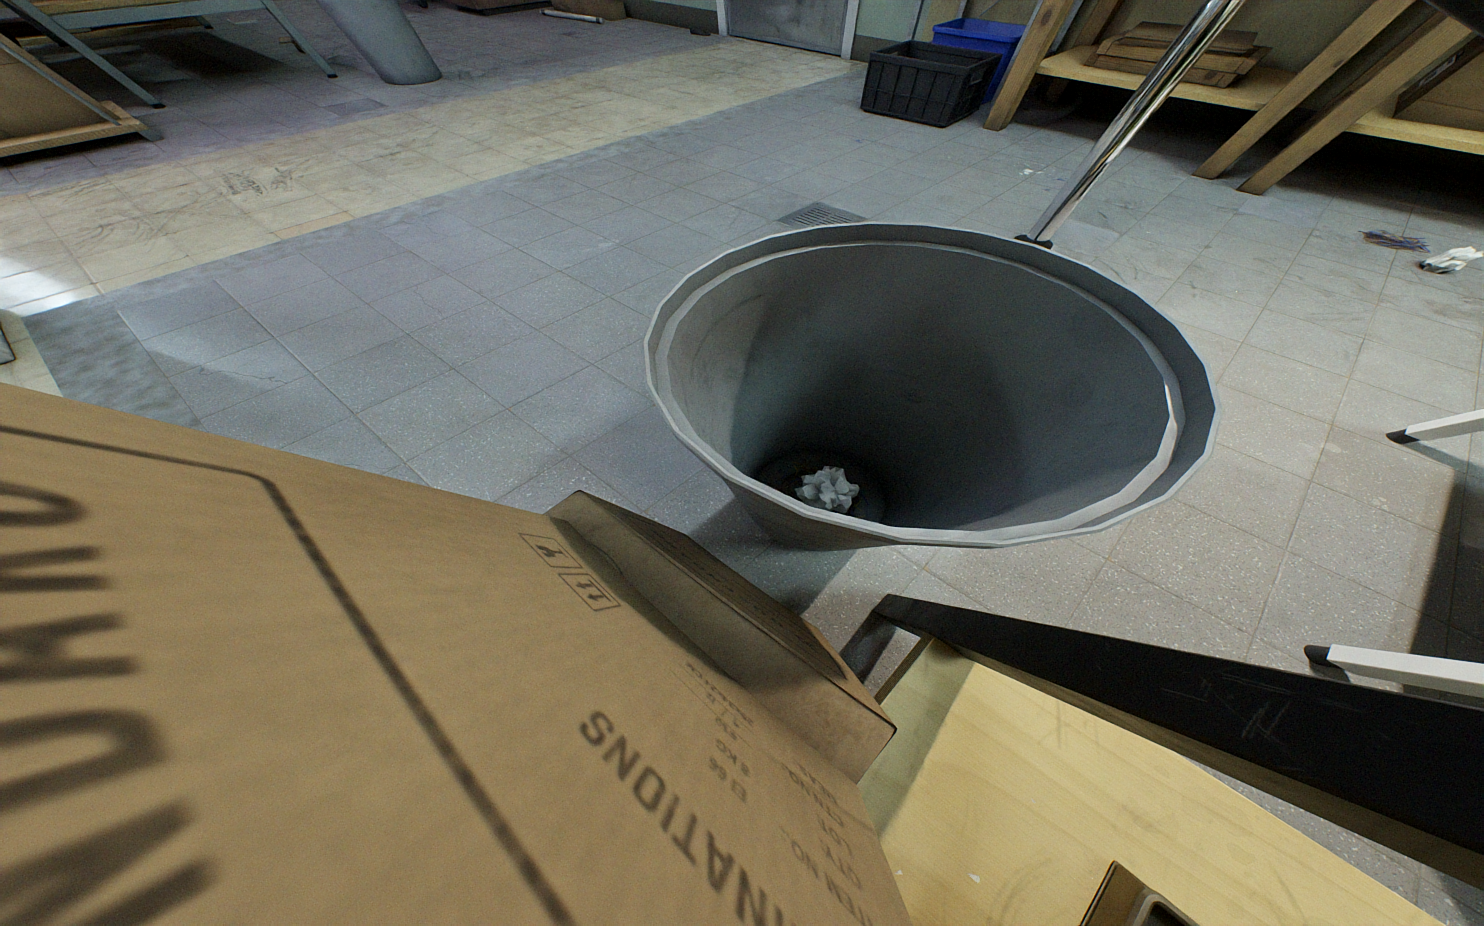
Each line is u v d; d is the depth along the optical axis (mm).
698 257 862
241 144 1192
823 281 249
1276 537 509
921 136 1251
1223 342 716
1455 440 596
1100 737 256
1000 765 247
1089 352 206
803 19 1714
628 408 624
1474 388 656
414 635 69
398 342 706
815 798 121
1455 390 653
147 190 1024
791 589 470
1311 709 95
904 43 1286
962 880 219
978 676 274
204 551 56
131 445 64
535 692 77
